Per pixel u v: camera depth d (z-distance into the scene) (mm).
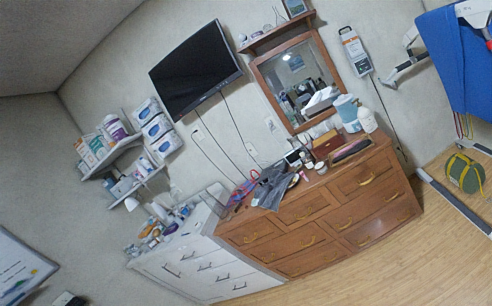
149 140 671
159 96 655
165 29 662
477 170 1067
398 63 1291
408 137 1466
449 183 1310
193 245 569
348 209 856
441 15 668
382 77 1270
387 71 1274
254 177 1049
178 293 531
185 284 560
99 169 446
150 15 588
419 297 627
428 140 1559
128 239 464
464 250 778
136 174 568
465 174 1094
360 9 1110
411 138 1480
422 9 1268
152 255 438
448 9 632
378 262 937
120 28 494
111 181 505
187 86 729
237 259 686
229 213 735
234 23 852
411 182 1519
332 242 867
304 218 768
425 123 1501
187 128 844
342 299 736
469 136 1580
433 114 1513
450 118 1606
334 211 820
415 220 1147
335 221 846
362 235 943
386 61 1255
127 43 543
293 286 879
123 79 570
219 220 695
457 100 877
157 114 704
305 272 870
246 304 727
